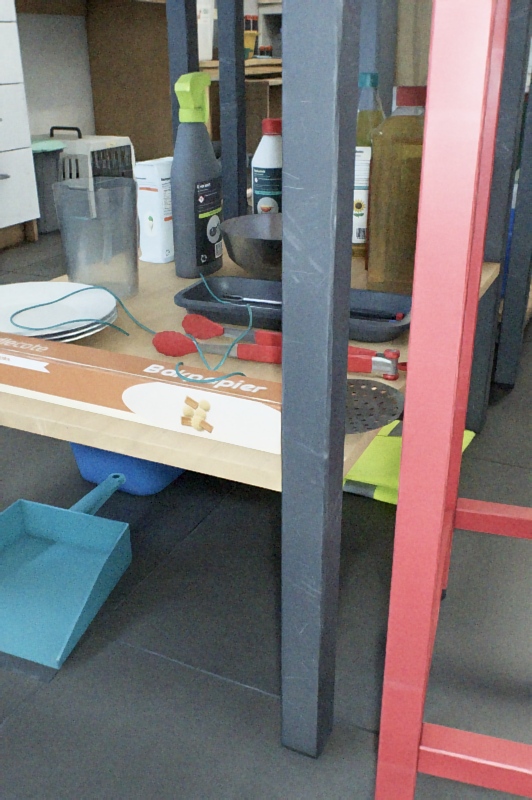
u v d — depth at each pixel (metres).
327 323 0.551
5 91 2.464
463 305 0.438
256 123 4.623
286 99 0.502
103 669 0.842
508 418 1.399
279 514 1.120
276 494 1.170
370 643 0.875
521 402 1.462
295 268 0.545
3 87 2.453
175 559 1.024
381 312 0.959
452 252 0.427
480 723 0.769
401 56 2.291
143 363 0.720
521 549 1.035
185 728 0.768
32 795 0.699
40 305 0.971
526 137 1.328
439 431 0.472
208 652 0.865
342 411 0.607
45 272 2.355
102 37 3.578
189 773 0.720
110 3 3.497
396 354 0.781
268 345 0.866
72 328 0.859
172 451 0.666
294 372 0.578
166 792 0.701
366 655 0.858
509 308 1.452
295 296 0.553
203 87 1.090
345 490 1.169
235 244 1.083
